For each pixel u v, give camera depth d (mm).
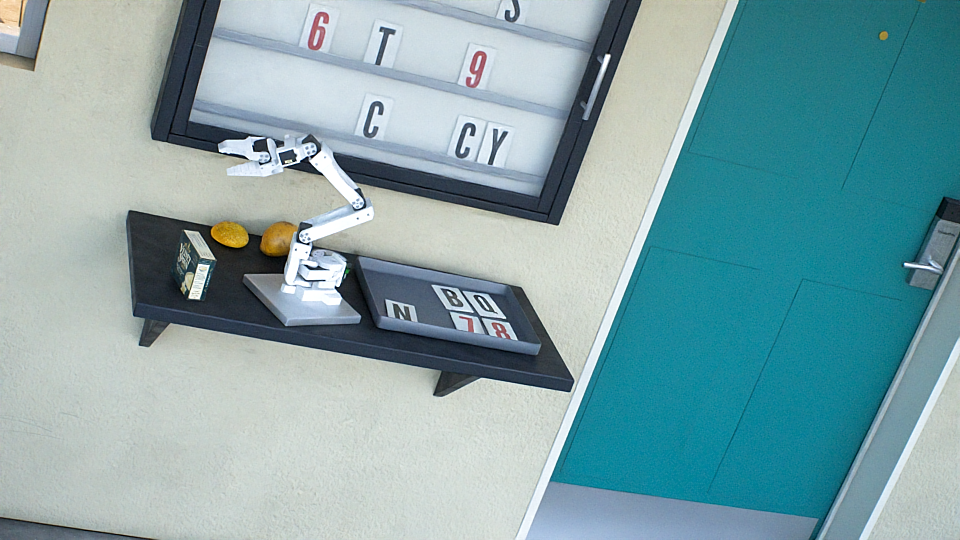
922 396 3733
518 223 3214
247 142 2697
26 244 2969
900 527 3887
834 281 3660
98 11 2799
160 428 3227
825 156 3495
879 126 3492
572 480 3736
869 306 3717
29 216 2945
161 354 3149
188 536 3367
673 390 3685
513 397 3408
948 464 3829
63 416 3158
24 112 2850
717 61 3319
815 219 3566
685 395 3700
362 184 3088
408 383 3325
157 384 3178
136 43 2845
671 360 3643
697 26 3109
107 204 2974
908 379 3800
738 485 3871
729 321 3634
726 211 3496
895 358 3814
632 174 3227
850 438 3896
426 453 3419
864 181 3549
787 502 3939
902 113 3491
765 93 3381
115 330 3099
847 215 3583
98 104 2879
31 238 2966
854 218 3592
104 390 3154
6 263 2976
